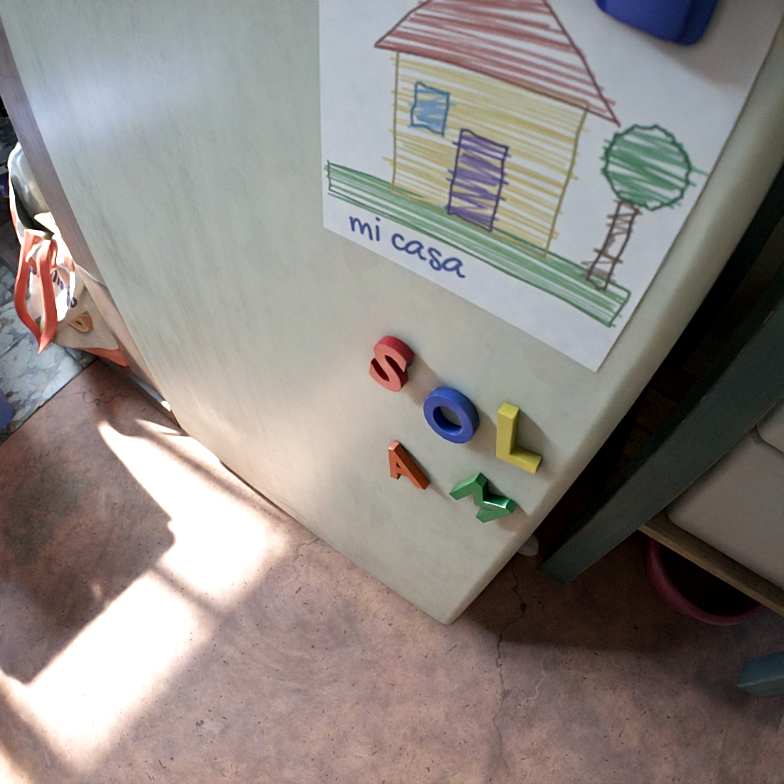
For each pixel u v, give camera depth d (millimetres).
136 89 252
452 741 617
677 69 105
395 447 350
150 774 556
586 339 191
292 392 411
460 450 310
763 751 565
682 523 603
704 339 804
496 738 619
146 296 487
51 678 620
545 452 258
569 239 165
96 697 614
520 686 665
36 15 255
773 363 307
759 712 607
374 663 684
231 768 577
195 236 332
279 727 620
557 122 138
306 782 574
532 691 660
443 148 170
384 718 636
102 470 852
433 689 663
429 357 265
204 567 760
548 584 763
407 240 215
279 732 616
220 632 699
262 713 631
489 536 370
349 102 179
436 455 333
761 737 580
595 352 192
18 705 583
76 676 629
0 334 1051
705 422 384
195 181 284
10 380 967
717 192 121
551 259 176
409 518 445
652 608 733
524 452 265
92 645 663
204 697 637
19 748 541
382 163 192
